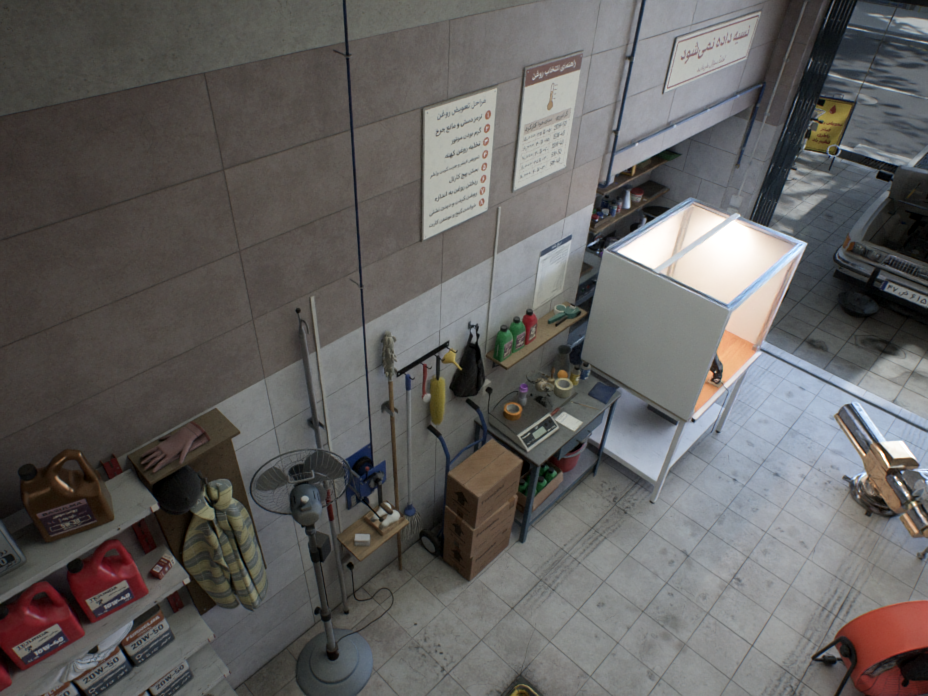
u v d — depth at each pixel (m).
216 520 2.588
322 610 3.302
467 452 4.293
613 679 3.738
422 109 2.519
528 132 3.076
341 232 2.531
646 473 4.626
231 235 2.174
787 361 6.003
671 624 4.008
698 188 5.639
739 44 4.286
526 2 2.652
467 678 3.712
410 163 2.621
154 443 2.342
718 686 3.730
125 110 1.741
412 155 2.607
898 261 6.184
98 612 2.322
